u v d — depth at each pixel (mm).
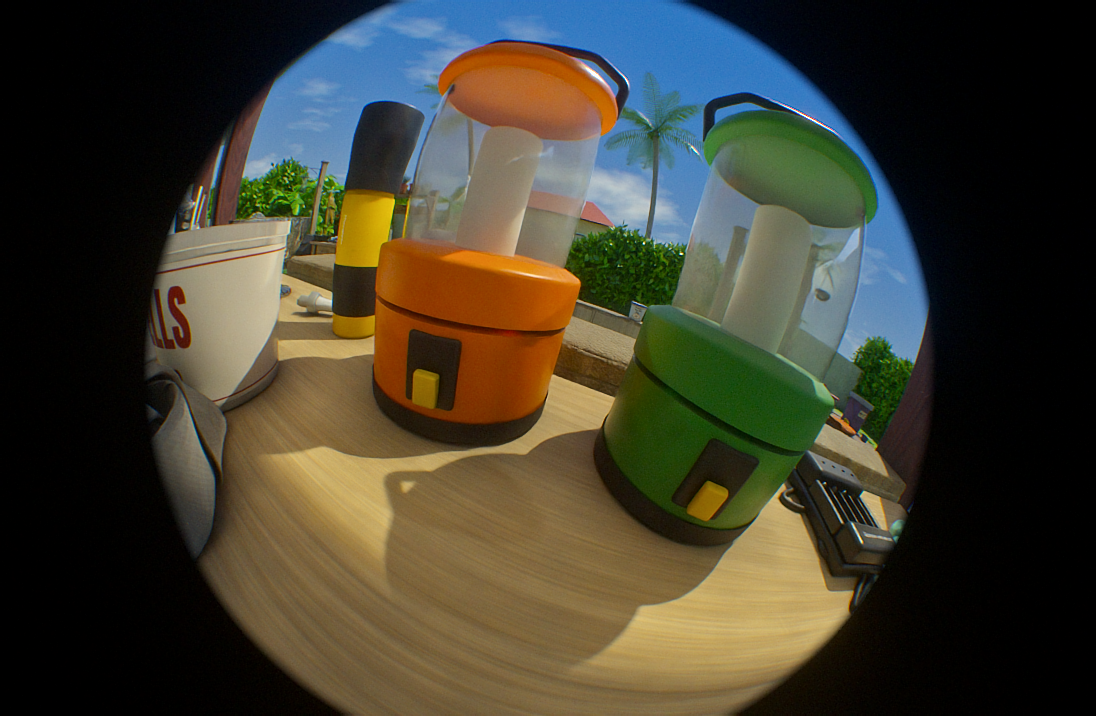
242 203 3735
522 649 55
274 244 91
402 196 1878
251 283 82
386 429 128
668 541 105
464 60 68
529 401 145
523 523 103
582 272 7258
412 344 109
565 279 123
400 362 117
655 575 88
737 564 92
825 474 129
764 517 125
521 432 151
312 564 56
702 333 91
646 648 58
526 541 95
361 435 118
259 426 91
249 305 85
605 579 84
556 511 112
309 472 86
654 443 108
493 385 124
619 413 134
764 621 60
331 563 60
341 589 54
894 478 147
